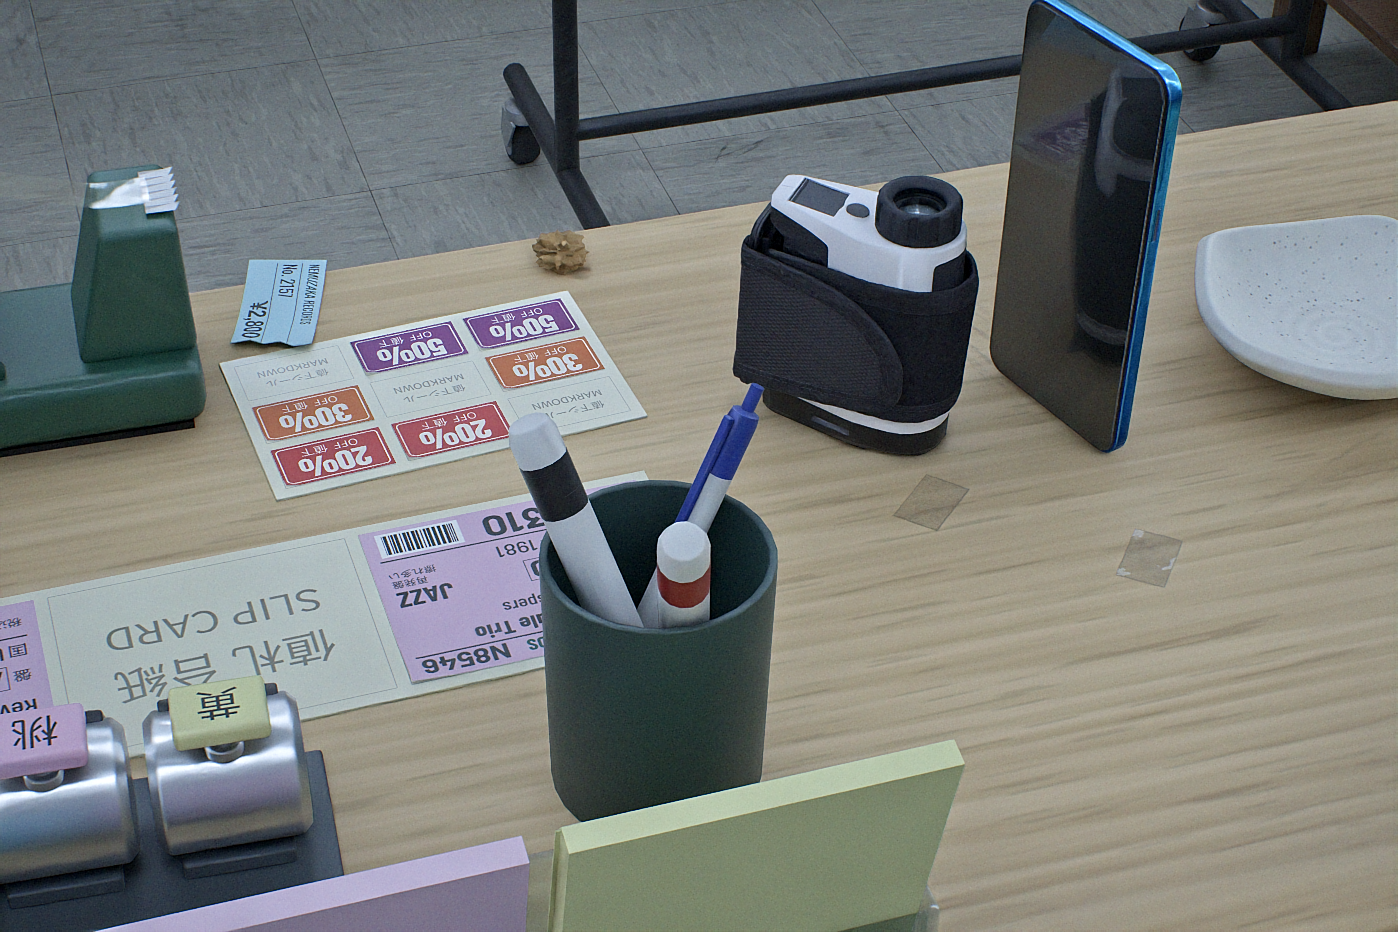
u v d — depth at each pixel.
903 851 0.640
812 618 0.834
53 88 2.727
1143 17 2.902
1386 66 2.814
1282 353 0.939
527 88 2.528
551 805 0.762
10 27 2.840
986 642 0.826
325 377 0.940
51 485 0.886
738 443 0.724
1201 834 0.757
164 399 0.898
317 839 0.740
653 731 0.716
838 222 0.860
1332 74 2.797
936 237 0.848
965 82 2.494
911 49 2.830
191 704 0.696
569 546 0.710
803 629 0.830
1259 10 2.921
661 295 0.990
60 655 0.812
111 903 0.718
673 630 0.691
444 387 0.936
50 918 0.713
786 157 2.631
